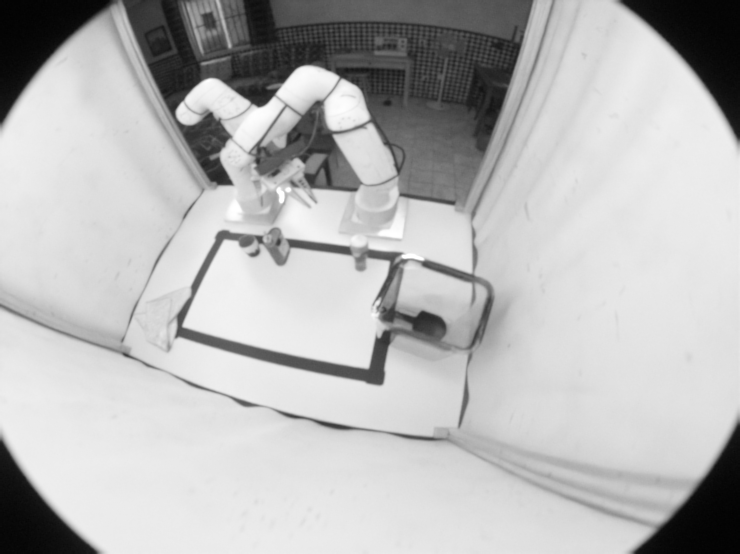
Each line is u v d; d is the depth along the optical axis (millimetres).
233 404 580
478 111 2724
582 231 287
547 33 278
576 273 295
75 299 485
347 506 148
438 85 2908
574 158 298
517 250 512
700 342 95
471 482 240
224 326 709
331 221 877
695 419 75
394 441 481
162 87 2973
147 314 712
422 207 903
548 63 311
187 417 284
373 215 792
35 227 323
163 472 118
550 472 188
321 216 888
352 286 765
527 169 481
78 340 478
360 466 268
